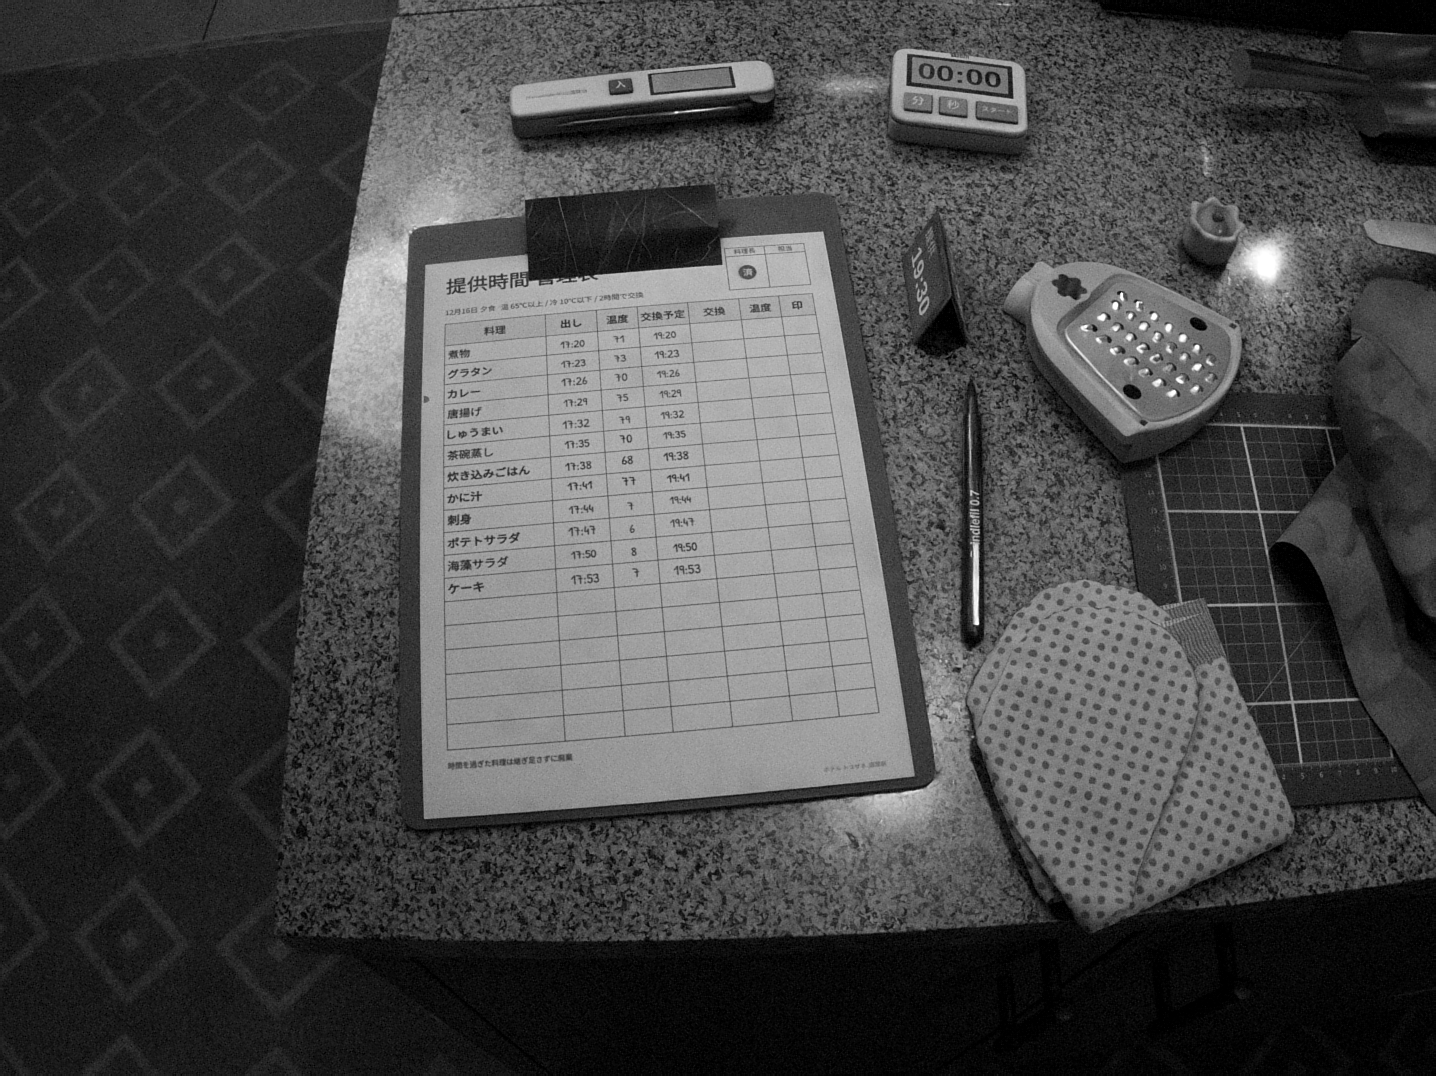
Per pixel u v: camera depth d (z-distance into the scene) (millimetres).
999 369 689
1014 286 696
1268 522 647
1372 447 603
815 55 792
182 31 2022
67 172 1882
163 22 2036
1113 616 620
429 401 673
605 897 567
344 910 562
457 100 774
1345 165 765
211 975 1359
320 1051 1327
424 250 718
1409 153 774
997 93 754
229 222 1824
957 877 572
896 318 702
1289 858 573
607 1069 1131
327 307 1753
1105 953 719
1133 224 735
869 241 725
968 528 638
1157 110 778
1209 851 564
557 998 761
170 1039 1324
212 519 1610
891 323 701
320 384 1698
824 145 757
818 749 594
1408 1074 1304
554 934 560
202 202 1843
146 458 1649
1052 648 612
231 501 1621
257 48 1993
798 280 708
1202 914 577
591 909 565
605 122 752
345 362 689
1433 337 697
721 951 584
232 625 1546
